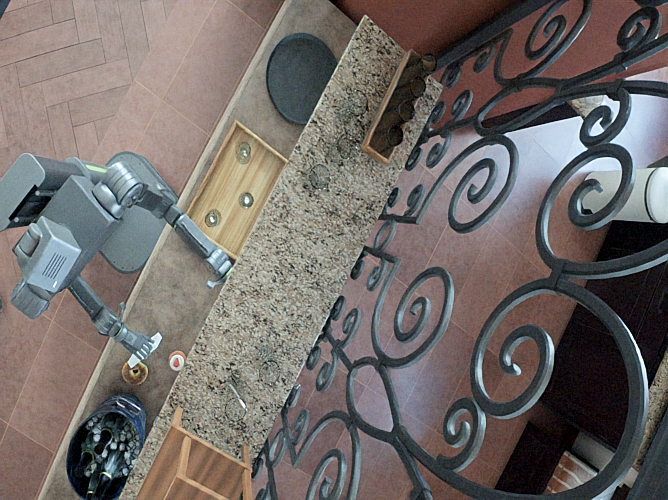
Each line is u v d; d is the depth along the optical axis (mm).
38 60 2063
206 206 1748
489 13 1336
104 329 1444
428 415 2787
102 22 2125
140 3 2163
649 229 2625
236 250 1793
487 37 1366
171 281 1748
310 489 984
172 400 1293
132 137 2217
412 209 1227
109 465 1518
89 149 2169
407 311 2684
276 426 2544
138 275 2285
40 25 2049
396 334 962
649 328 2329
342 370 2614
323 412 2608
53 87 2095
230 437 1346
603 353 2555
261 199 1799
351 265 1393
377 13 1743
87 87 2138
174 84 2244
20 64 2042
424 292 2701
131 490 1285
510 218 2806
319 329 1386
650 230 2614
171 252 1739
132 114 2206
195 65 2261
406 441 746
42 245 930
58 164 1205
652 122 3064
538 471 2683
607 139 636
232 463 1216
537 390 547
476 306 2801
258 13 2314
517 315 2887
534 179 2827
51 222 982
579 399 2565
